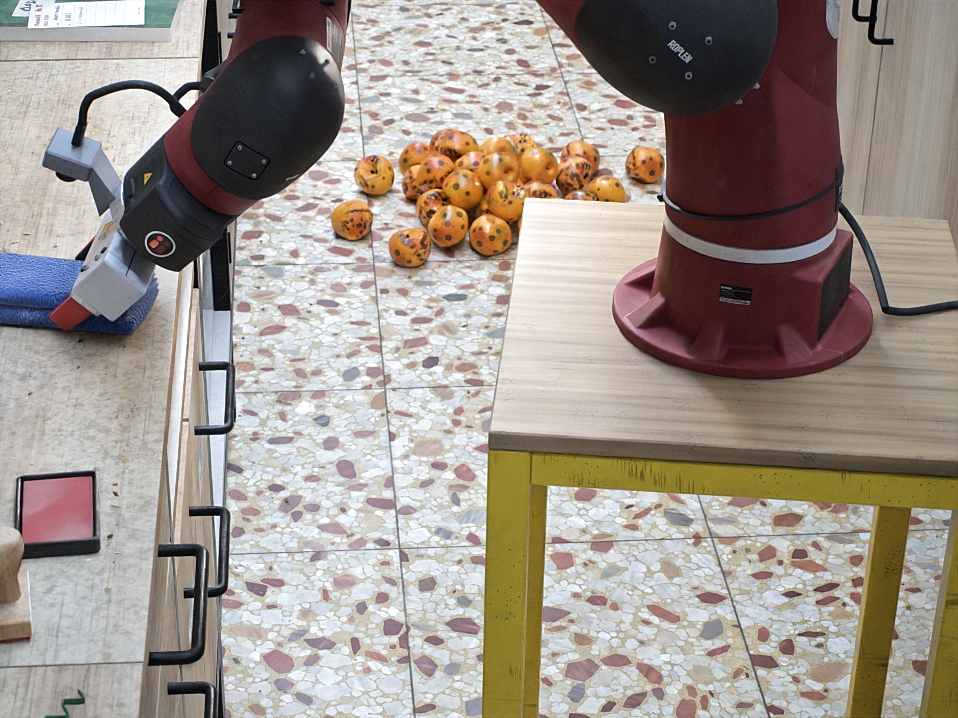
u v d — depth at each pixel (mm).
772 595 2823
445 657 2690
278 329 3461
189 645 1859
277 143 1455
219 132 1459
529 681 2081
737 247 1557
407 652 2698
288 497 3015
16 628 1238
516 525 1535
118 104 1983
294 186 3961
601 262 1737
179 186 1489
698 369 1575
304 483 3048
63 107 1974
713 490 1506
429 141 4161
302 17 1512
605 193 3815
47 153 1509
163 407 1489
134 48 2114
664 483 1507
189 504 1928
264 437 3159
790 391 1554
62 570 1311
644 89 1326
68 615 1269
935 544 2937
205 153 1468
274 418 3209
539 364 1583
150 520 1362
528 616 2041
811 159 1537
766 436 1496
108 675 1218
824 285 1573
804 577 2861
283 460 3103
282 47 1461
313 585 2825
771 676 2667
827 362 1580
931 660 1582
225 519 1903
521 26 4750
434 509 2994
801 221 1551
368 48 4611
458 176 3753
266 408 3235
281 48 1460
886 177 3185
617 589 2829
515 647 1591
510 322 1641
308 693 2621
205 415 2267
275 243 3744
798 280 1567
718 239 1559
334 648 2703
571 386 1555
